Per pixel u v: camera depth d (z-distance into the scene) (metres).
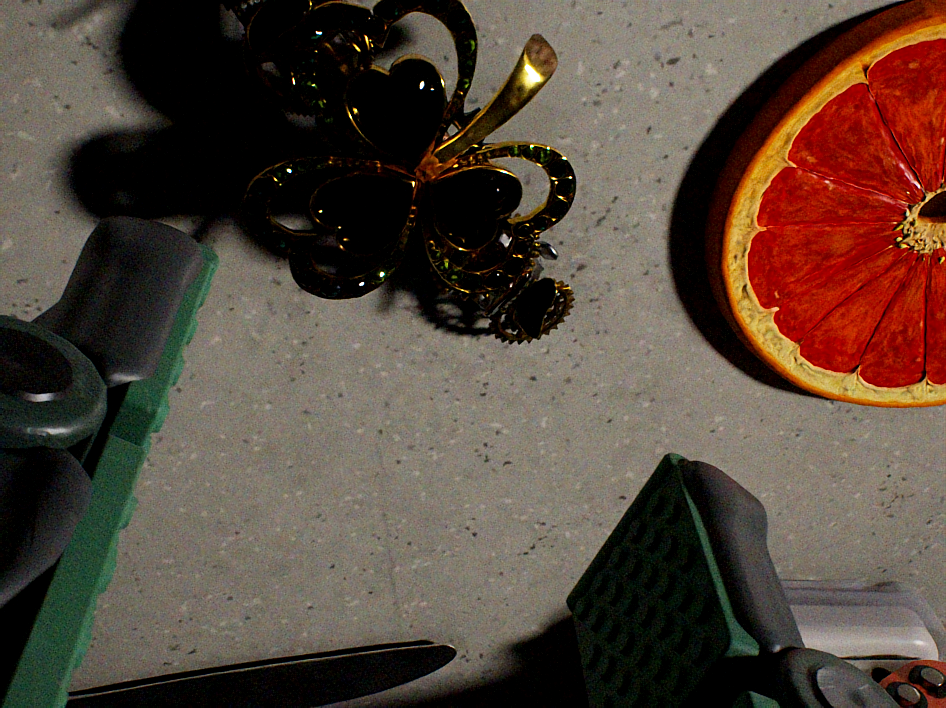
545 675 0.339
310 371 0.279
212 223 0.257
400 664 0.324
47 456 0.113
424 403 0.288
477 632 0.327
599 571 0.173
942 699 0.315
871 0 0.254
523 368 0.287
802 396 0.304
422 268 0.270
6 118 0.239
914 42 0.254
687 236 0.276
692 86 0.258
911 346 0.295
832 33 0.257
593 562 0.174
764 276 0.278
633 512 0.170
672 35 0.251
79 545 0.106
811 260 0.279
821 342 0.290
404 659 0.324
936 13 0.252
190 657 0.316
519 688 0.340
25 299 0.259
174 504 0.291
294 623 0.316
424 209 0.239
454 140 0.233
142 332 0.132
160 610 0.307
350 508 0.300
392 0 0.222
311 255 0.243
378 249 0.241
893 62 0.256
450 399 0.288
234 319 0.269
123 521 0.111
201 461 0.286
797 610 0.328
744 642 0.140
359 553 0.307
